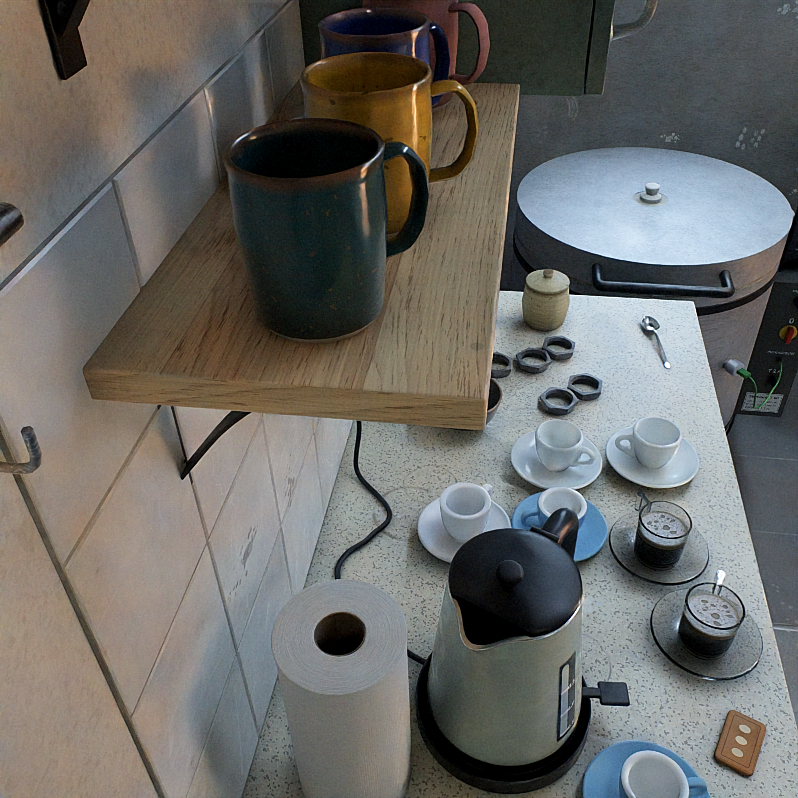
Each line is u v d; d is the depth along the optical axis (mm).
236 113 634
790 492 2314
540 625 677
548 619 681
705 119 2397
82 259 425
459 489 1021
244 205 398
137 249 486
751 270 1714
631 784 767
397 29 623
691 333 1379
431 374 421
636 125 2438
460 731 770
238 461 703
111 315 461
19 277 373
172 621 586
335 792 723
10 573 391
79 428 435
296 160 450
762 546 2164
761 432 2514
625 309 1441
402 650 649
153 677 557
